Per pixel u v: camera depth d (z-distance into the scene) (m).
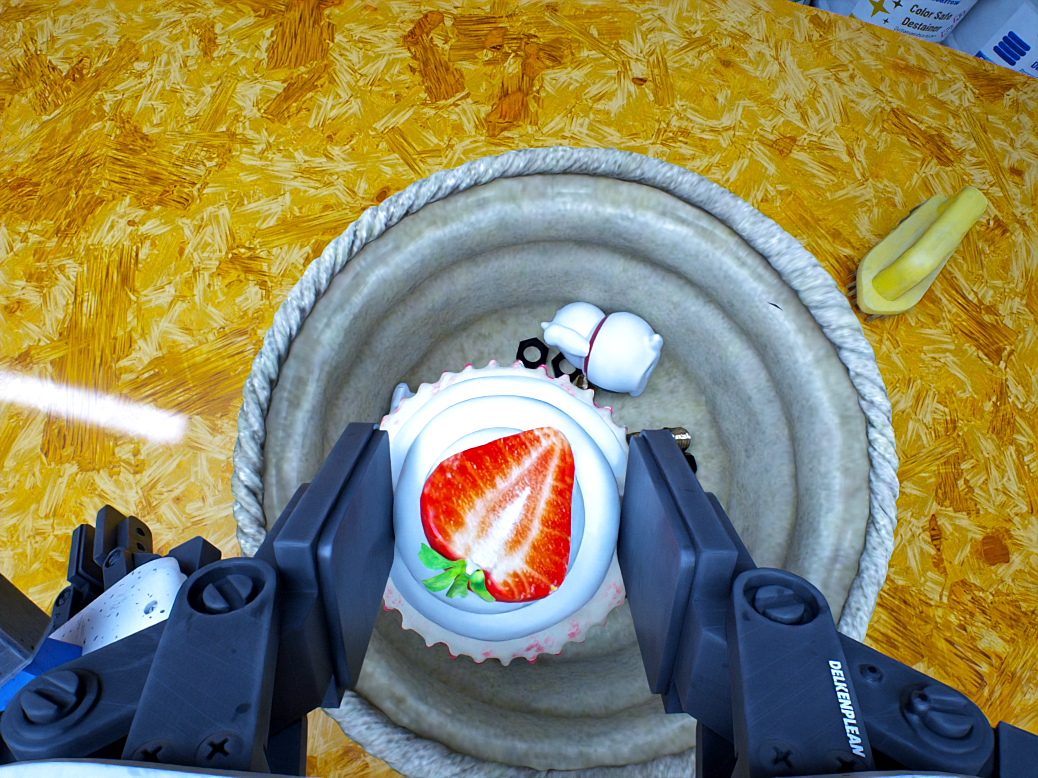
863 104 0.552
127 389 0.454
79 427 0.445
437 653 0.317
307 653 0.069
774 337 0.292
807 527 0.274
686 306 0.362
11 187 0.501
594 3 0.571
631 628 0.395
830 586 0.243
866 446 0.252
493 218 0.293
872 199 0.522
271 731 0.068
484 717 0.244
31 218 0.492
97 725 0.051
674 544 0.077
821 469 0.273
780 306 0.281
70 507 0.429
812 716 0.051
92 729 0.051
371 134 0.521
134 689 0.056
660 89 0.545
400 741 0.206
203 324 0.470
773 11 0.580
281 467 0.247
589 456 0.111
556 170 0.273
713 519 0.078
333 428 0.329
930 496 0.452
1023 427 0.470
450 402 0.122
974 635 0.424
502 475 0.096
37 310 0.469
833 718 0.050
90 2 0.563
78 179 0.504
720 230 0.281
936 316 0.494
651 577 0.088
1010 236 0.520
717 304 0.344
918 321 0.492
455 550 0.084
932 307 0.496
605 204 0.292
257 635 0.058
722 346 0.361
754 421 0.358
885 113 0.550
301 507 0.077
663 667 0.080
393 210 0.261
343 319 0.272
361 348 0.337
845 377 0.261
